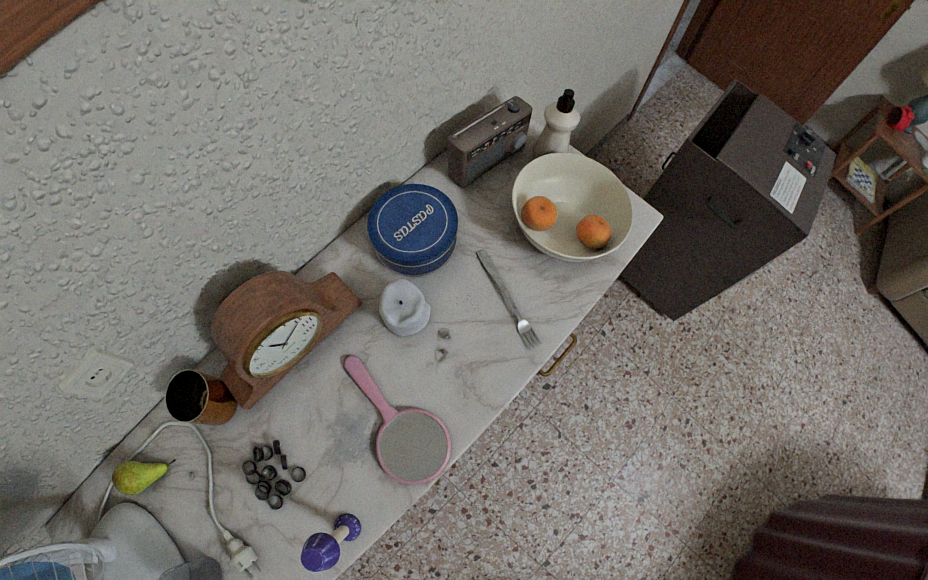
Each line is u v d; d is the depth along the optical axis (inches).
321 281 24.26
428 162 30.65
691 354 57.34
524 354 24.79
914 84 49.61
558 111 25.62
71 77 8.86
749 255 37.98
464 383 24.07
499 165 30.32
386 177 27.71
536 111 39.28
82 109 9.80
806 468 49.80
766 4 59.89
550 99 39.74
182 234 16.98
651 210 29.07
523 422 53.65
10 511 15.66
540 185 28.52
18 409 13.59
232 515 20.57
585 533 47.82
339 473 21.88
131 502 20.30
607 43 40.16
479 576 45.75
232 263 21.21
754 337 58.36
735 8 65.68
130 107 11.21
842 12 48.93
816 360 56.67
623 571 45.62
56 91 8.72
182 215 16.30
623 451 52.01
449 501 49.55
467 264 27.08
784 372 56.02
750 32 66.68
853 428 51.80
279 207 21.36
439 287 26.42
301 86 16.80
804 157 34.40
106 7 8.37
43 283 12.03
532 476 50.86
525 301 26.12
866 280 62.89
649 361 56.96
